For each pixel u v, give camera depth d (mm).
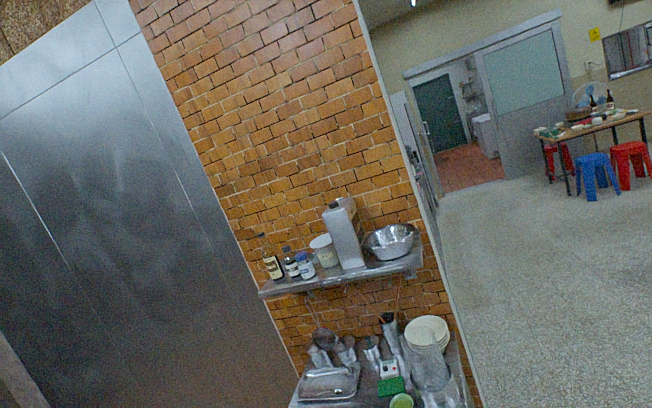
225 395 1828
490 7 4562
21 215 1810
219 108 1315
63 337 2053
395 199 1243
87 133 1521
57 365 2164
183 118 1371
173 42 1279
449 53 4798
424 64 4924
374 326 1439
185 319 1727
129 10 1286
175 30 1263
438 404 1000
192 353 1793
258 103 1267
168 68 1319
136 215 1596
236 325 1647
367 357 1344
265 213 1407
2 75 1546
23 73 1511
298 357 1606
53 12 1375
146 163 1487
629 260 2490
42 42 1434
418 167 4426
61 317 1996
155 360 1892
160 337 1820
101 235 1698
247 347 1674
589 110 3757
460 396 1047
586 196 3596
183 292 1672
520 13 4496
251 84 1251
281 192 1358
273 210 1393
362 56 1121
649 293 2133
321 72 1172
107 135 1496
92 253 1756
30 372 2275
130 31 1312
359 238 1174
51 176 1662
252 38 1198
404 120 4691
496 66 4723
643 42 7038
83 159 1575
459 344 1359
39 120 1571
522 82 4701
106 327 1915
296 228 1390
